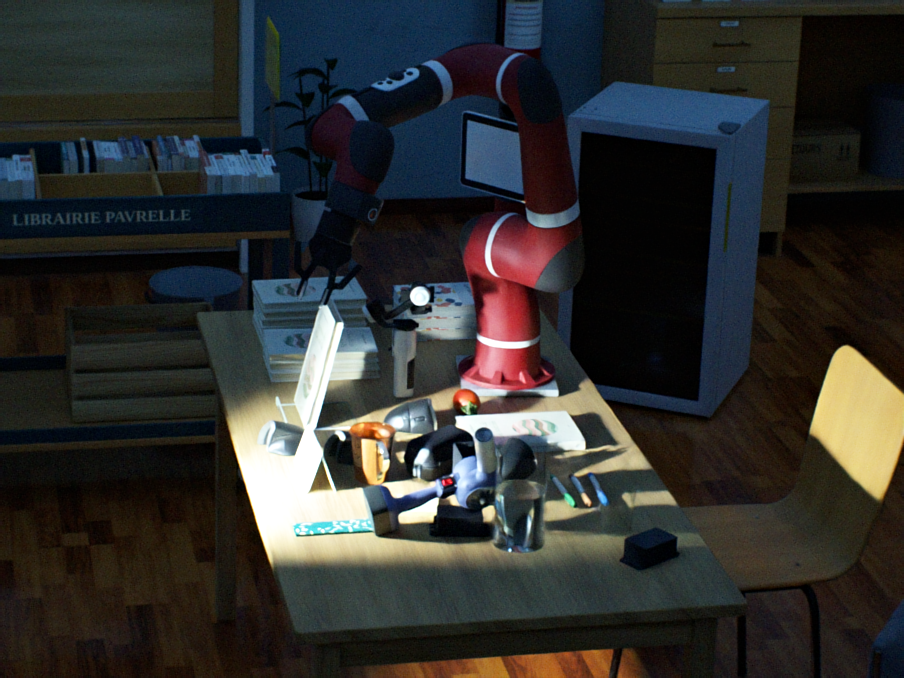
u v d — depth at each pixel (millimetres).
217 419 5494
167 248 8020
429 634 4066
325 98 8547
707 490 6490
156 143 6427
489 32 8587
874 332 7720
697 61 8098
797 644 5659
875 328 7756
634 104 6960
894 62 8911
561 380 5151
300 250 4431
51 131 7779
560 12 8615
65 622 5643
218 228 6067
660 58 8068
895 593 5933
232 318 5450
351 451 4687
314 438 4629
